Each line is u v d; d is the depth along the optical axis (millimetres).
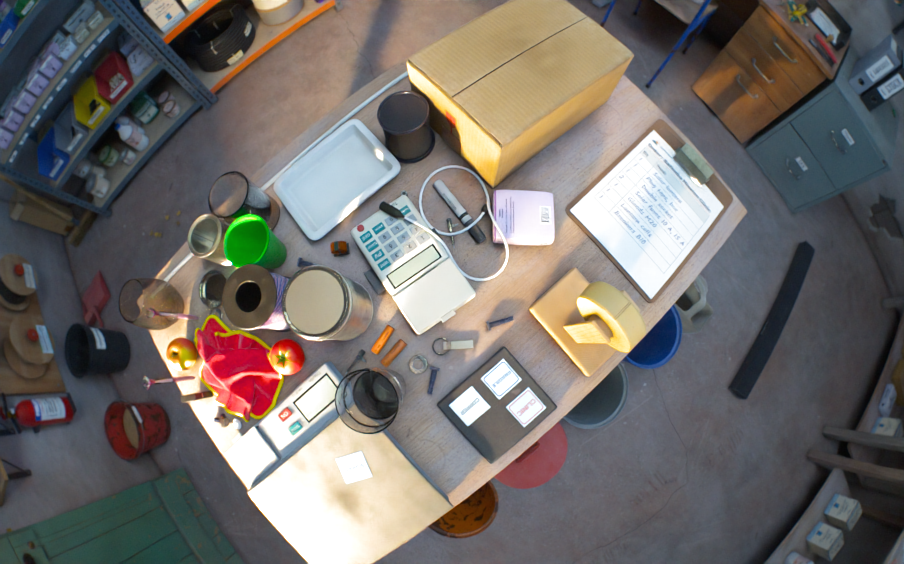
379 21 1673
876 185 1260
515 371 578
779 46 987
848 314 1462
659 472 1374
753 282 1486
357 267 616
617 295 429
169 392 1412
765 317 1463
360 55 1639
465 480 569
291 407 555
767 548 1288
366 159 639
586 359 574
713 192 635
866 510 970
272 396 579
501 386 574
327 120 655
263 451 541
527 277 614
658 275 611
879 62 662
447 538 1342
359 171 636
